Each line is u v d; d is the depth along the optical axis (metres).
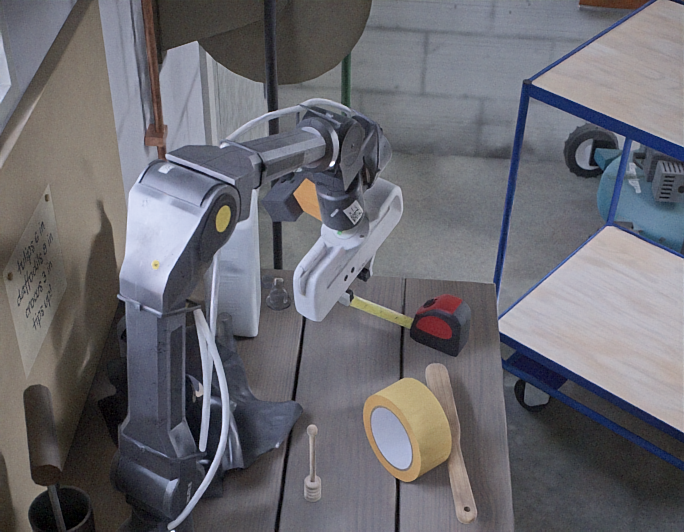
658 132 1.969
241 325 1.425
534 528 2.369
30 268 1.094
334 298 1.298
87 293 1.317
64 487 1.089
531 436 2.578
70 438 1.277
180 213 0.918
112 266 1.434
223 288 1.382
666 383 2.384
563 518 2.394
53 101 1.142
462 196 3.333
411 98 3.375
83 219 1.282
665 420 2.297
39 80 1.122
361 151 1.187
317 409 1.350
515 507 2.411
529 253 3.128
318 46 1.713
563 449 2.551
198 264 0.935
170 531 1.080
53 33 1.190
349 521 1.220
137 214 0.934
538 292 2.604
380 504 1.240
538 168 3.475
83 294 1.300
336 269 1.275
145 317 0.952
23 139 1.054
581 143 3.352
